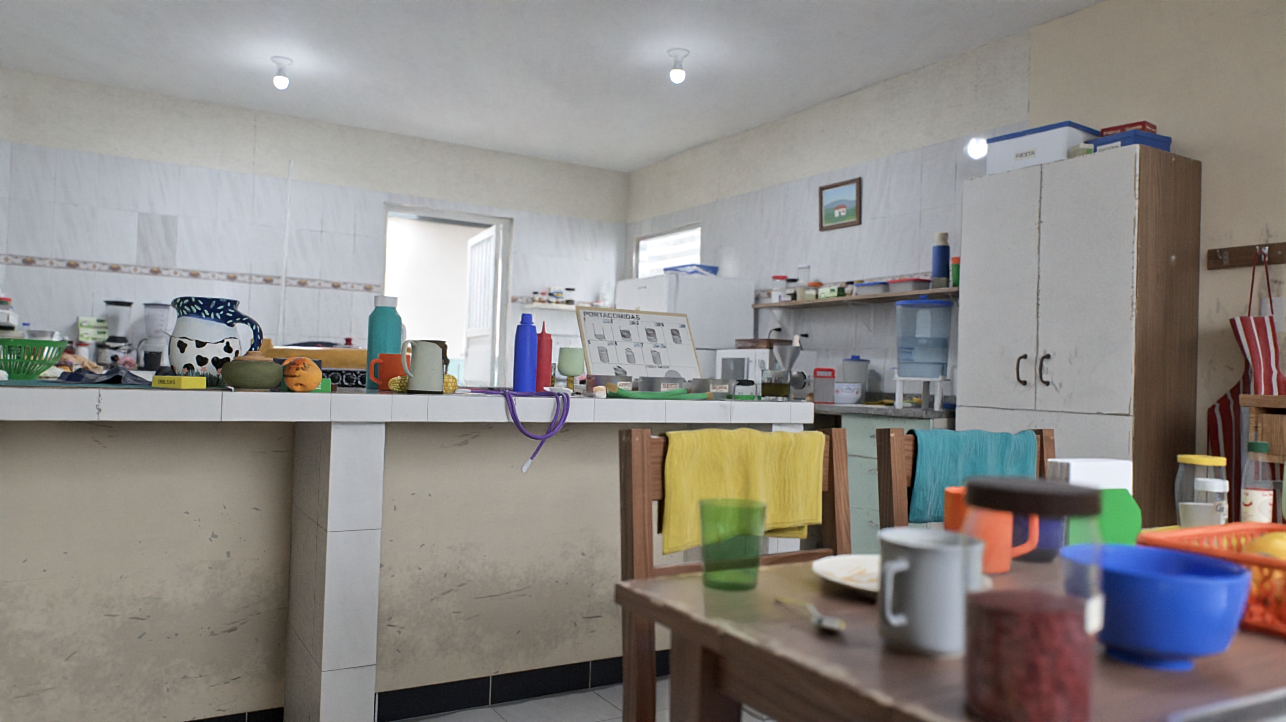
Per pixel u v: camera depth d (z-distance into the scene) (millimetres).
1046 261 3197
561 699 2672
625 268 6634
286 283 5439
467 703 2569
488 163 6101
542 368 2508
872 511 3792
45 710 2059
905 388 4261
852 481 3900
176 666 2196
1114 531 1264
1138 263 2933
